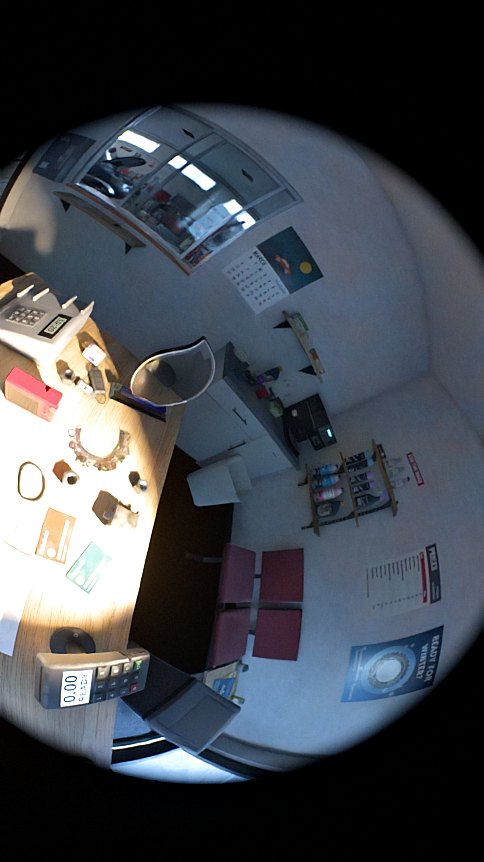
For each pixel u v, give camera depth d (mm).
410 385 1241
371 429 1440
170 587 1303
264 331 1356
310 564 1251
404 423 1189
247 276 1050
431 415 980
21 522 214
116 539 332
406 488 977
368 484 1169
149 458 464
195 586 1472
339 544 1181
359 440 1493
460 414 719
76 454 329
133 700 357
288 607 1137
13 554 179
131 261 1017
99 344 448
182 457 1938
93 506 324
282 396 1804
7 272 827
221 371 1252
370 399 1571
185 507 1741
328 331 1220
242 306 1234
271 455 1718
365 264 715
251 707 610
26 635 129
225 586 1144
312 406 1604
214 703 376
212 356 370
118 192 2539
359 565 975
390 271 656
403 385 1308
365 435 1465
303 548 1344
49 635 158
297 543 1435
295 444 1729
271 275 1010
